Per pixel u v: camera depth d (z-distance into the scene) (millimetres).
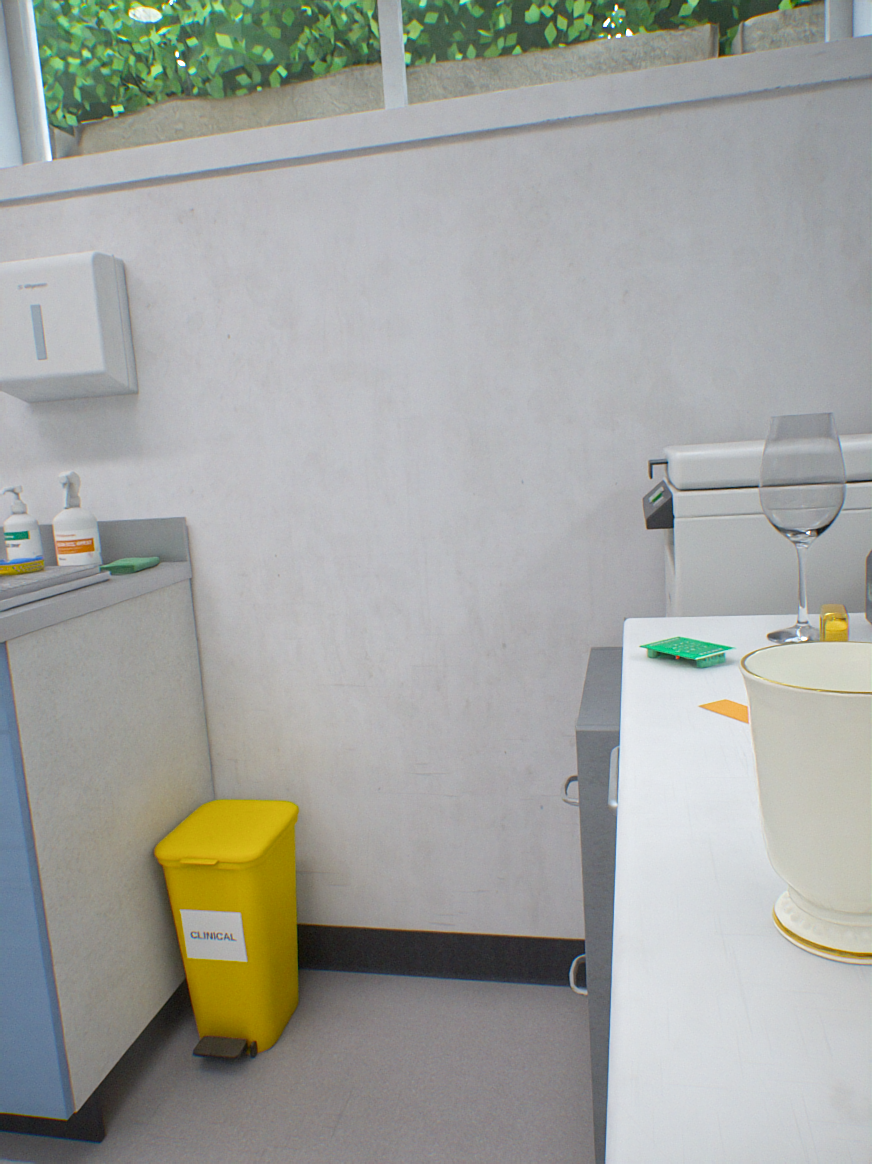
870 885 356
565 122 1527
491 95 1533
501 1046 1627
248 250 1680
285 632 1795
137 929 1578
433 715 1758
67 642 1411
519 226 1571
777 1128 285
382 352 1659
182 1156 1420
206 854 1568
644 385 1571
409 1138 1426
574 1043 1622
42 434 1836
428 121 1562
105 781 1499
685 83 1467
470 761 1758
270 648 1808
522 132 1544
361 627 1759
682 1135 285
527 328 1597
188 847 1587
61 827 1381
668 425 1574
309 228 1649
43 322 1670
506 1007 1737
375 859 1838
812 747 351
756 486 1142
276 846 1655
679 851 475
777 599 1128
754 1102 296
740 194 1488
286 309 1684
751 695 376
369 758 1802
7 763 1286
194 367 1742
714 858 464
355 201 1623
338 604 1761
